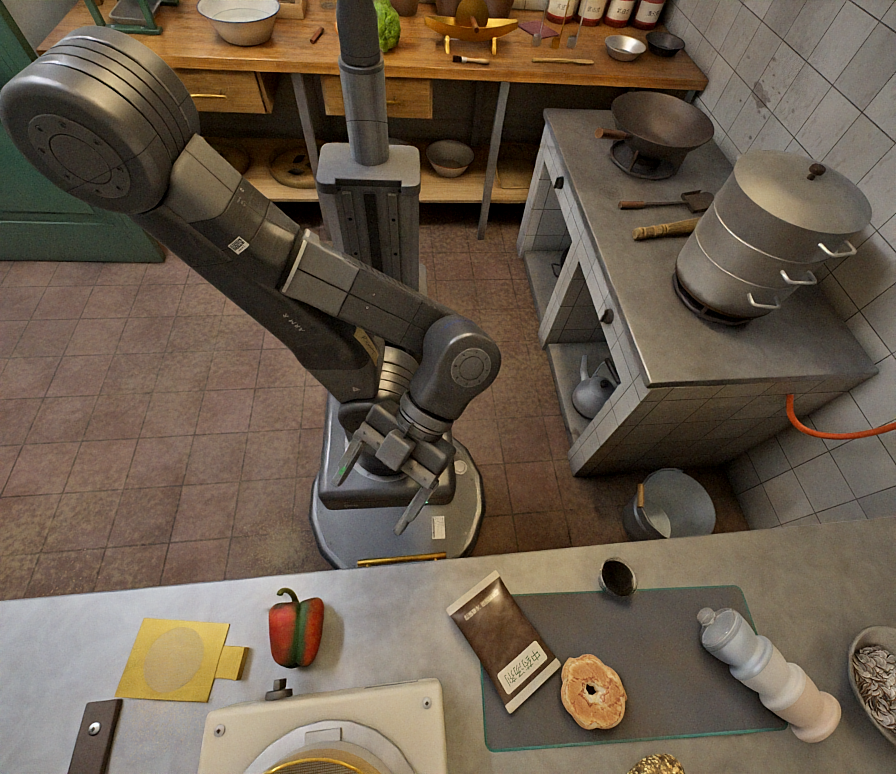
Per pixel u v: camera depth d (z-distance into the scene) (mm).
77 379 1713
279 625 574
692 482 1458
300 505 1532
